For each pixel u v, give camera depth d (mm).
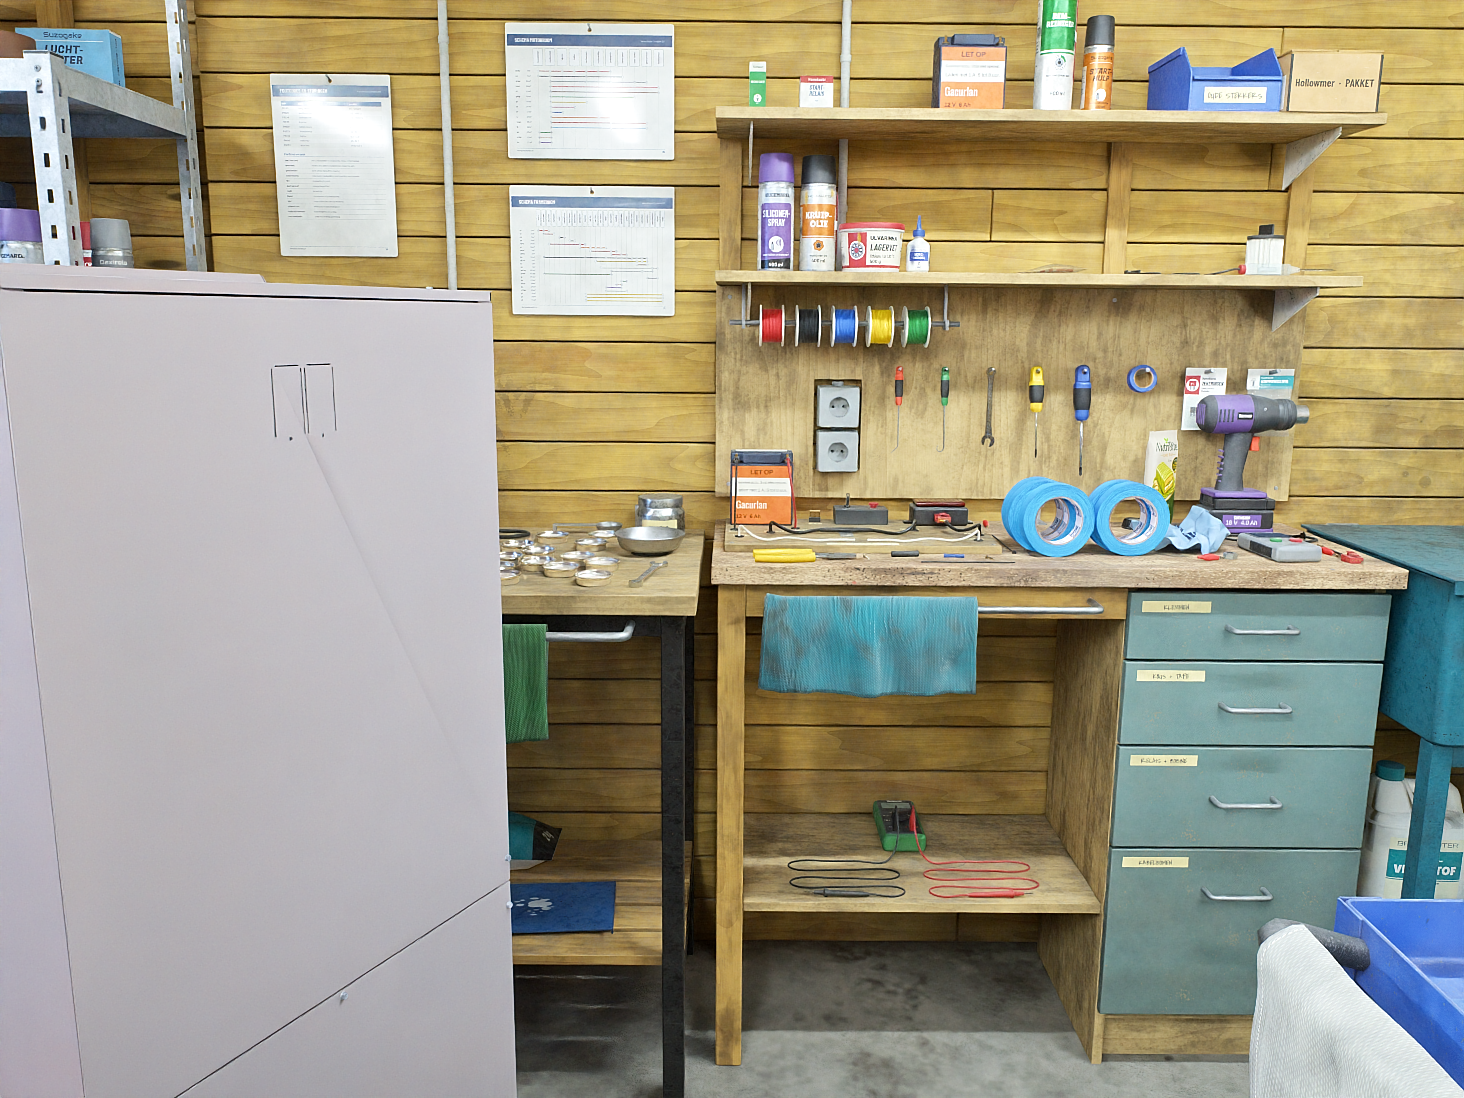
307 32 2070
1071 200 2129
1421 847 1819
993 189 2141
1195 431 2186
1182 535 1942
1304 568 1819
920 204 2130
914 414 2178
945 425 2182
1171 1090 1954
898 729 2323
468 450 1259
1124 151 2100
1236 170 2120
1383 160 2117
